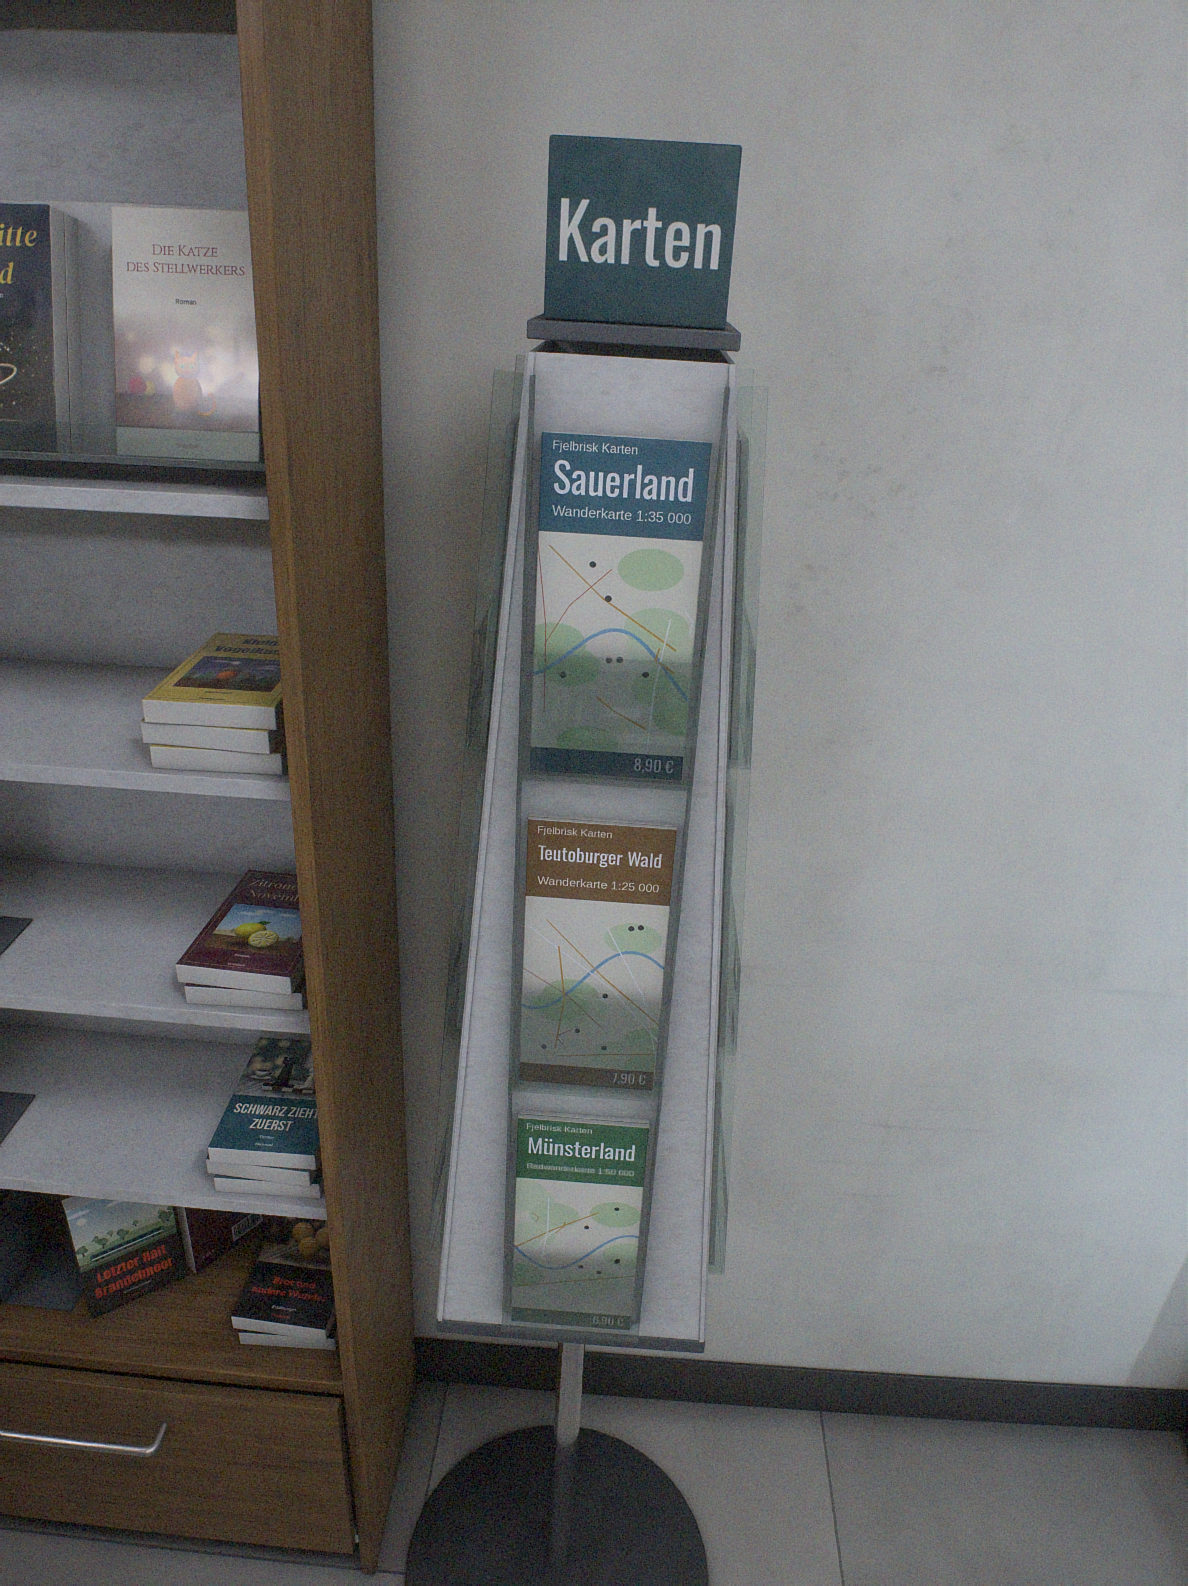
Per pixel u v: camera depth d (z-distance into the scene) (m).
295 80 0.744
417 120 0.960
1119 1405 1.669
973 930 1.303
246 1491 1.347
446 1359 1.695
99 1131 1.260
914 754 1.207
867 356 1.029
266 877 1.215
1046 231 0.972
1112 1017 1.349
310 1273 1.354
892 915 1.300
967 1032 1.370
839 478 1.080
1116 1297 1.570
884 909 1.297
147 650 1.179
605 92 0.943
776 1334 1.638
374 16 0.926
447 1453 1.615
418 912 1.333
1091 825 1.234
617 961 0.878
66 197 0.984
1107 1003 1.340
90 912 1.210
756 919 1.312
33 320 0.835
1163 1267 1.538
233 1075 1.360
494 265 1.011
